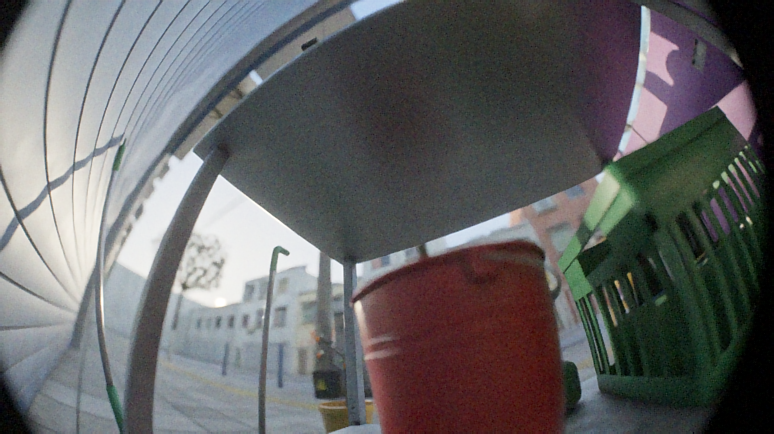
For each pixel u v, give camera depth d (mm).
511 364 136
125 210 1689
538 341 145
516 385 126
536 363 134
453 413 130
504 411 116
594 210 187
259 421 397
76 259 454
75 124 134
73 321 674
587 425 110
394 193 504
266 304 612
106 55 113
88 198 365
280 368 3618
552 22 204
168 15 172
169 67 377
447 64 286
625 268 247
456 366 149
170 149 2375
